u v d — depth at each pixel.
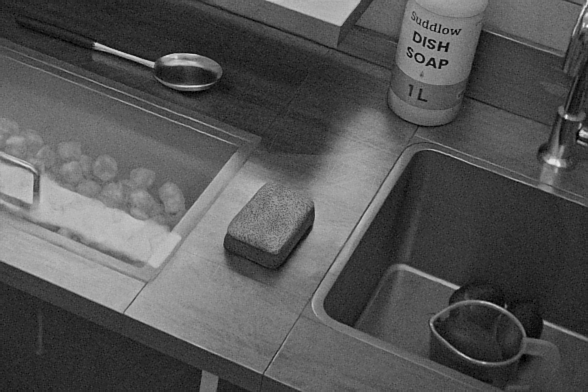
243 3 1.575
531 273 1.651
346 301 1.535
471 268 1.687
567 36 1.624
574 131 1.584
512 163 1.614
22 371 1.517
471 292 1.631
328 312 1.455
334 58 1.745
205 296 1.390
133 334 1.369
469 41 1.586
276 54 1.738
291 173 1.557
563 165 1.606
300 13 1.547
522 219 1.616
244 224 1.438
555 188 1.586
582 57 1.340
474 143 1.636
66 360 1.473
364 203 1.529
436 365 1.349
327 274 1.434
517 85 1.669
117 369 1.444
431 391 1.321
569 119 1.576
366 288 1.633
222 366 1.336
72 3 1.780
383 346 1.362
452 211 1.655
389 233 1.649
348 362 1.340
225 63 1.711
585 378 1.611
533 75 1.653
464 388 1.329
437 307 1.678
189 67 1.686
